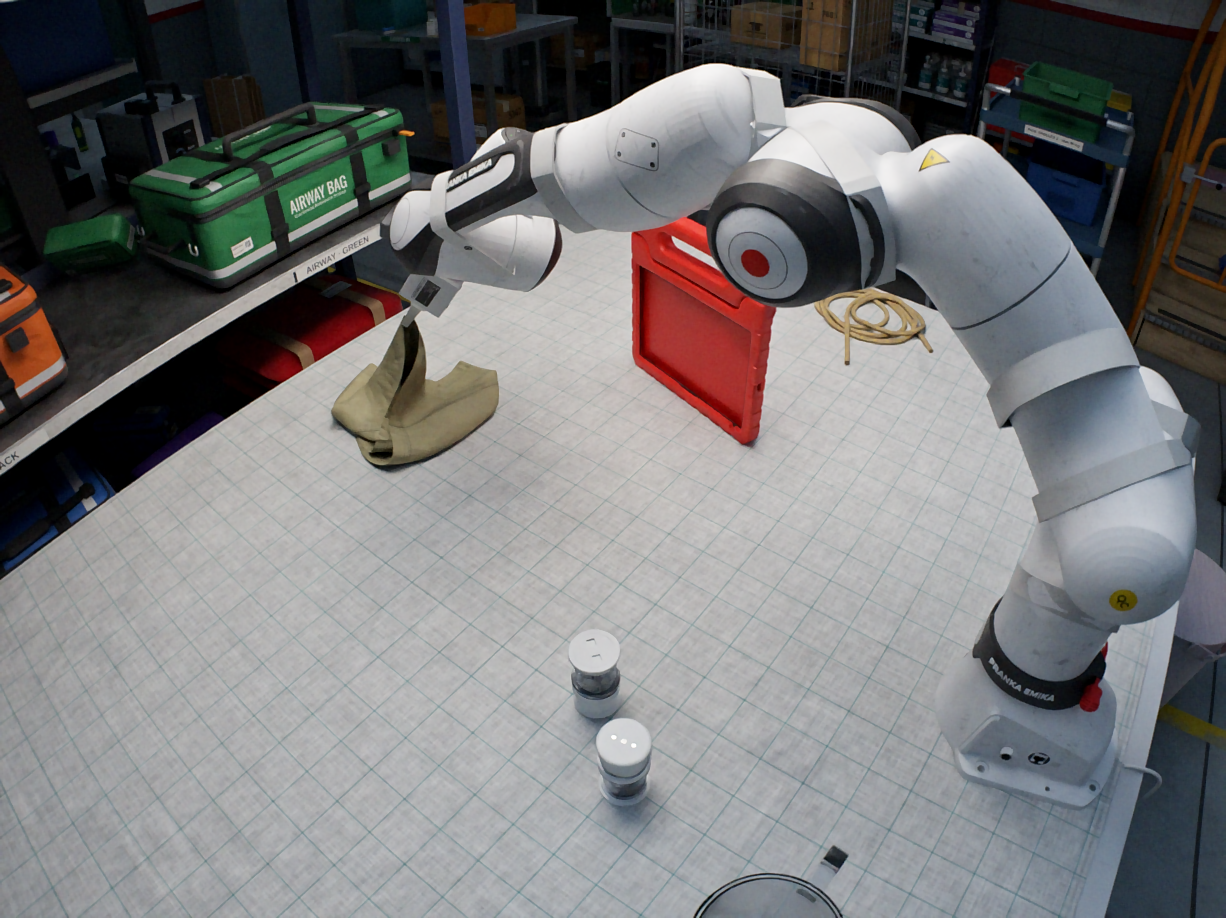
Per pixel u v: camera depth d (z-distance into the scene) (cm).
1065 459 46.1
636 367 120.9
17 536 107.2
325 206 132.5
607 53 505.6
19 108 117.1
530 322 131.8
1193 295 268.6
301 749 71.7
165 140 154.8
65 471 121.0
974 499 97.1
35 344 95.7
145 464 138.1
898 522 94.5
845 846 63.4
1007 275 43.3
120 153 167.3
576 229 65.6
